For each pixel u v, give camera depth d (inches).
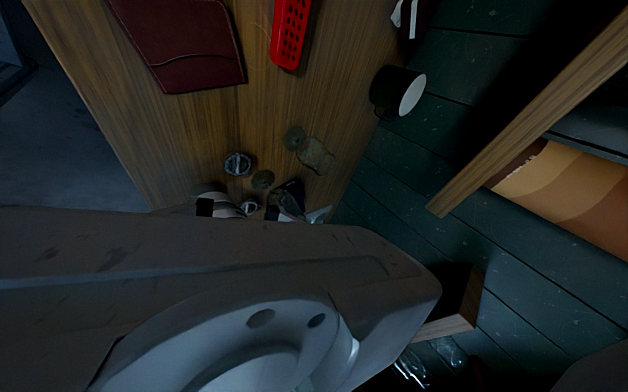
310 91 11.84
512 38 11.25
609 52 5.35
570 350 12.89
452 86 14.14
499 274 14.97
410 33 11.38
